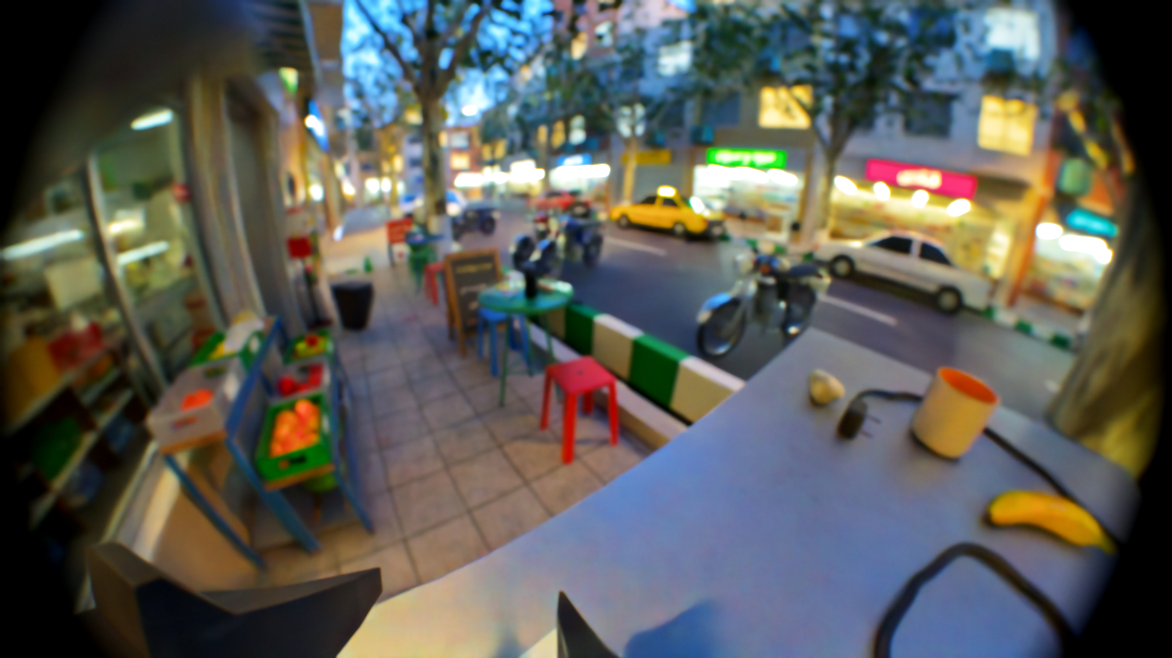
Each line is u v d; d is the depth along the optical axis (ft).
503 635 0.449
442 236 12.723
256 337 3.542
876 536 0.565
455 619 0.466
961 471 0.671
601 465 5.124
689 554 0.612
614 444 5.550
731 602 0.498
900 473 0.731
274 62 5.356
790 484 0.768
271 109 5.710
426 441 5.388
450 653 0.404
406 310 11.255
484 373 7.601
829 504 0.685
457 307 7.950
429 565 3.316
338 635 0.197
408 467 4.781
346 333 9.302
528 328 6.752
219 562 1.982
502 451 5.337
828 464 0.817
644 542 0.647
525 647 0.432
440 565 3.340
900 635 0.339
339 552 3.197
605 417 6.276
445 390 6.878
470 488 4.547
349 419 5.167
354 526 3.612
